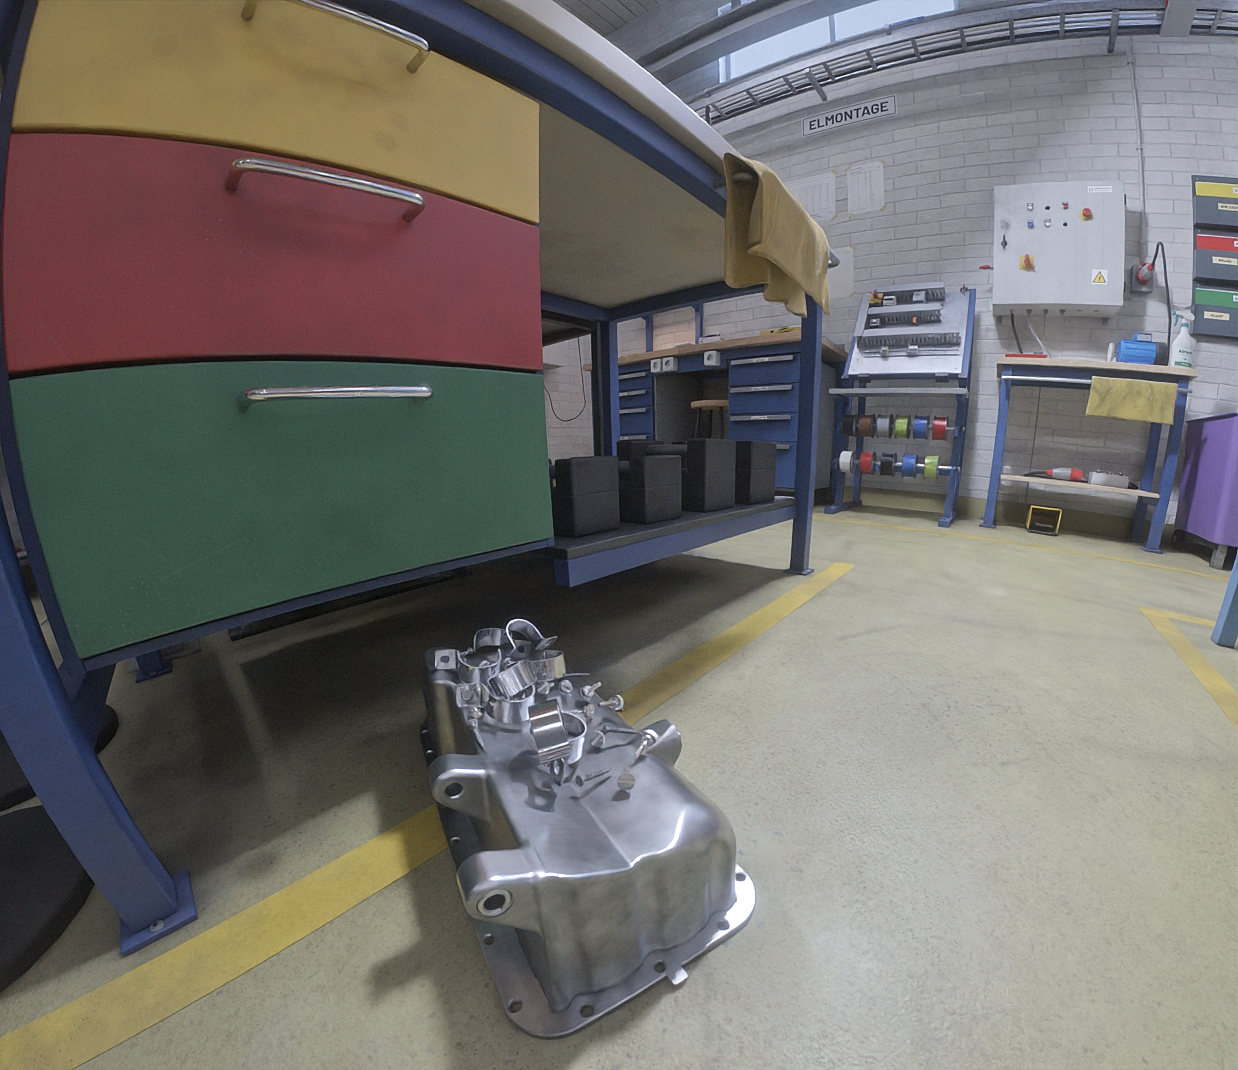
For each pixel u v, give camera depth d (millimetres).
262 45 173
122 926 215
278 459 288
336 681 623
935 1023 214
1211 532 1332
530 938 245
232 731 482
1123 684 577
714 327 2978
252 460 273
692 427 3073
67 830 182
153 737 449
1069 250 1544
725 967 263
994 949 252
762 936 283
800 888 320
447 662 399
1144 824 329
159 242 184
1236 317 1291
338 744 478
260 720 512
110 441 196
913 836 360
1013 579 1137
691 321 3065
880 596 995
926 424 1914
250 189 215
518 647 503
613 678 648
